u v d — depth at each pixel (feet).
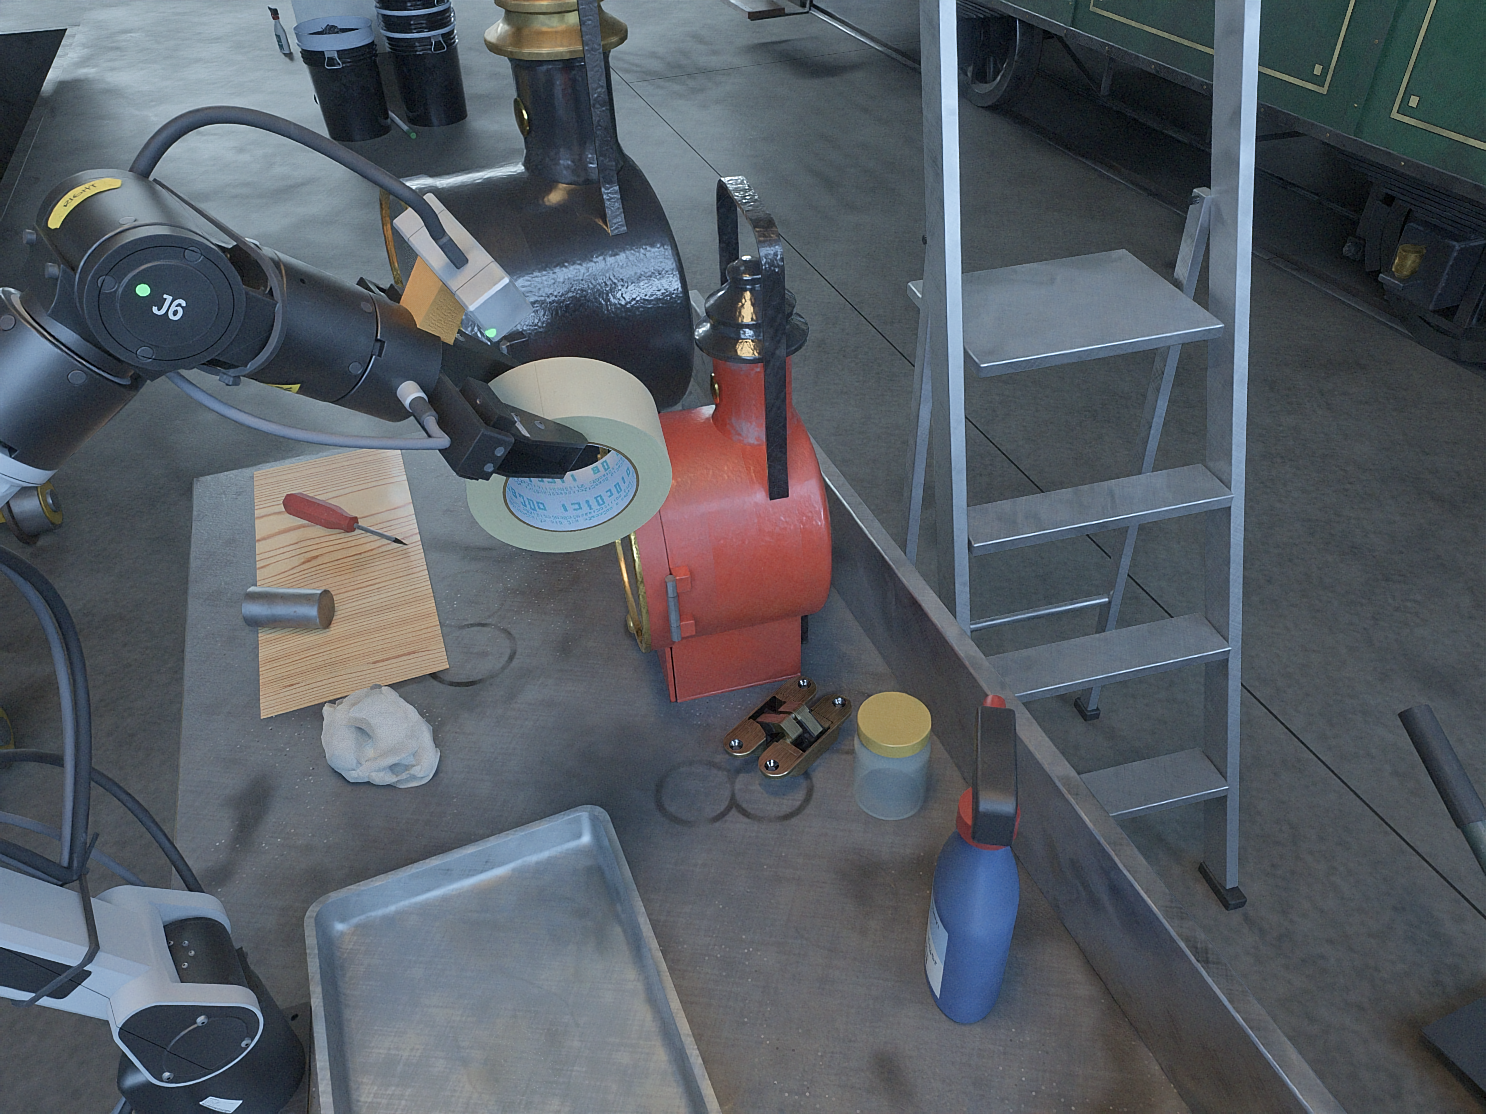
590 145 3.293
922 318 4.811
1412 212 10.167
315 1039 2.384
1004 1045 2.421
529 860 2.819
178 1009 1.980
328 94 15.665
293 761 3.129
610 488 2.219
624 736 3.158
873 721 2.774
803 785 2.997
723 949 2.621
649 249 3.330
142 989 1.954
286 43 19.919
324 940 2.617
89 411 1.435
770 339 2.505
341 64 15.348
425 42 15.768
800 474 2.803
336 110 15.800
